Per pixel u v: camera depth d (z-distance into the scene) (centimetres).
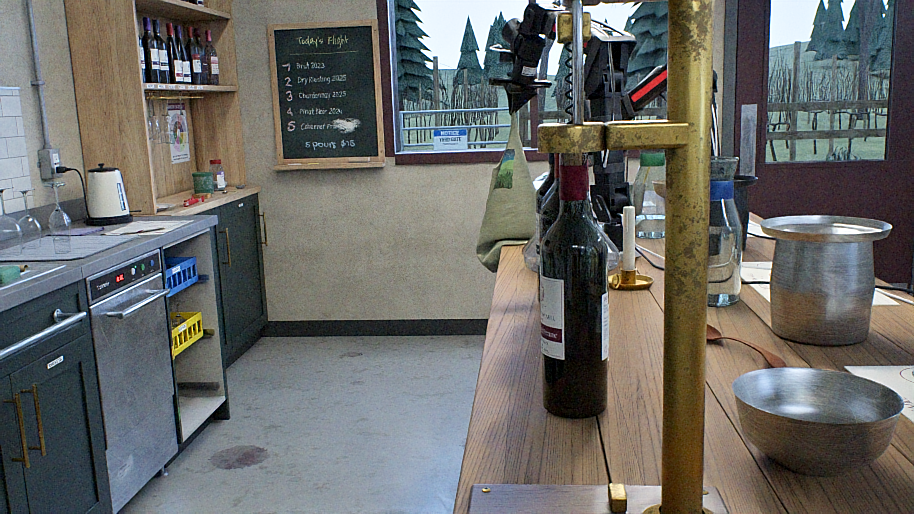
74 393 240.7
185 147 452.5
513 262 179.4
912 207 437.1
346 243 471.6
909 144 431.2
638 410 93.1
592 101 175.8
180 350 325.7
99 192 323.4
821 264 111.4
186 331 332.2
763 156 438.7
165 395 298.2
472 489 73.3
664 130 58.1
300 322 483.5
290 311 482.7
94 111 346.9
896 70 424.2
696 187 58.7
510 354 115.2
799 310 113.9
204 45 453.5
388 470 304.6
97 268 249.4
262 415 363.5
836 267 110.9
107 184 324.2
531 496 71.5
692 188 58.7
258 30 453.0
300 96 456.3
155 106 417.3
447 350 448.0
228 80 456.0
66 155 339.7
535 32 187.3
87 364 246.5
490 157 452.2
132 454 275.1
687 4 56.5
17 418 212.7
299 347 463.7
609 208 175.2
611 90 175.0
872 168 435.2
